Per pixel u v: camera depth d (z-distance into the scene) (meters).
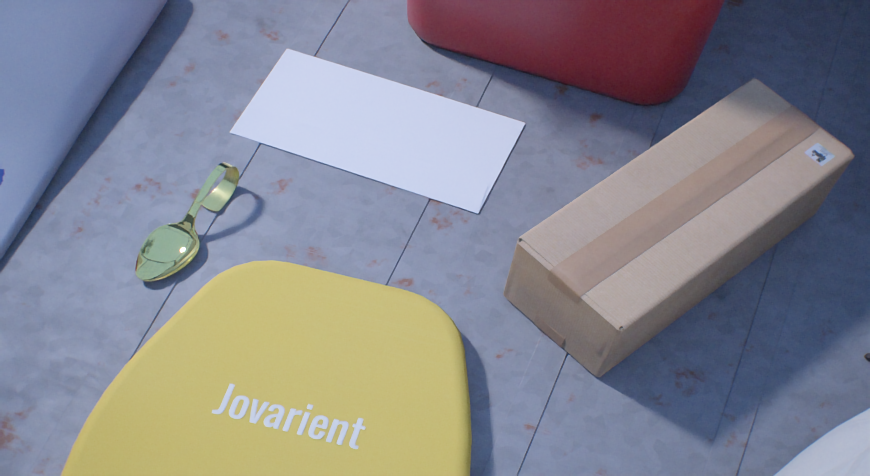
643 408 0.995
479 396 0.994
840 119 1.155
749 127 1.017
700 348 1.026
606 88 1.137
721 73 1.177
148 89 1.135
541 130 1.132
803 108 1.161
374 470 0.925
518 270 0.984
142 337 1.005
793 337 1.035
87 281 1.030
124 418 0.936
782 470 0.810
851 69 1.188
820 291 1.059
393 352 0.976
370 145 1.112
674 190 0.980
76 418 0.966
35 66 1.065
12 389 0.977
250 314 0.987
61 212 1.064
